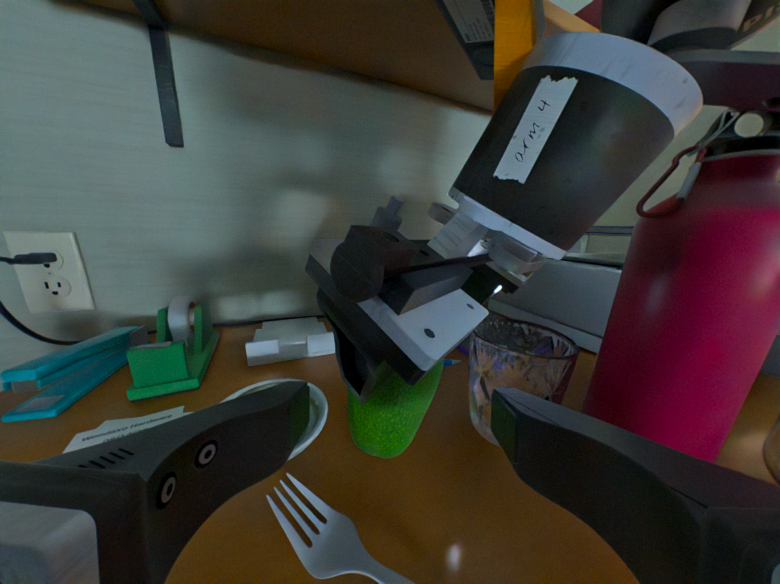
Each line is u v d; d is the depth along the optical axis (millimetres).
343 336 91
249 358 297
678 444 154
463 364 322
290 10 289
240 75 355
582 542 137
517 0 82
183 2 280
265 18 301
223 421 65
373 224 76
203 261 395
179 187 360
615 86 62
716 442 150
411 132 471
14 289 320
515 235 84
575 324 375
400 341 54
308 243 449
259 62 360
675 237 144
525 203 79
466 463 184
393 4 277
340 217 460
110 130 319
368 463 181
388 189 481
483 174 86
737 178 134
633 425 168
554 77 69
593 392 198
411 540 137
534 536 140
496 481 171
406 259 52
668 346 150
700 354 141
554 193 76
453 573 123
